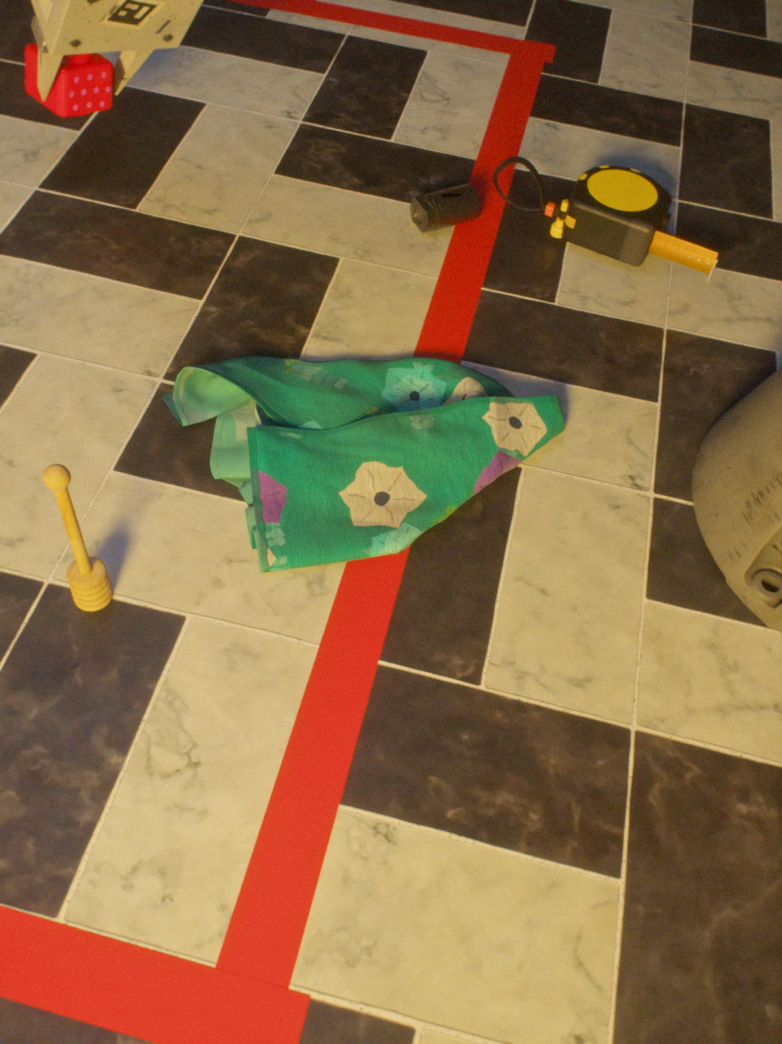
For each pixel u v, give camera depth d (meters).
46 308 0.661
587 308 0.712
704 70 0.946
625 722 0.508
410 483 0.574
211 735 0.483
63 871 0.438
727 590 0.566
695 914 0.451
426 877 0.450
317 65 0.888
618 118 0.877
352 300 0.695
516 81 0.901
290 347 0.660
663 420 0.648
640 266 0.748
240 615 0.527
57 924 0.424
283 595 0.537
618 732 0.504
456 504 0.565
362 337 0.672
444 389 0.633
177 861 0.445
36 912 0.427
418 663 0.518
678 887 0.458
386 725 0.495
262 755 0.479
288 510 0.560
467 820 0.468
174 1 0.591
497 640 0.531
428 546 0.567
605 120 0.873
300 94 0.856
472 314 0.697
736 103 0.912
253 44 0.901
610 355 0.683
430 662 0.519
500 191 0.745
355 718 0.495
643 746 0.501
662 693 0.521
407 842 0.459
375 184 0.784
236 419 0.612
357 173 0.791
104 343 0.646
